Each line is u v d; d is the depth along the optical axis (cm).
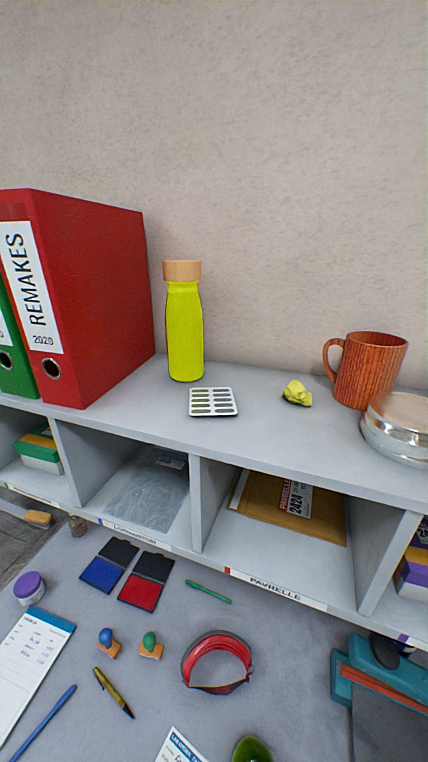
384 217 39.6
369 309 45.2
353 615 37.5
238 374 52.9
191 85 40.8
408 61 32.8
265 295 50.0
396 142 36.0
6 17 45.4
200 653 62.0
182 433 36.3
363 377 39.2
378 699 56.3
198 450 34.4
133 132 46.1
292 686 62.2
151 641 63.7
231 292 51.9
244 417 39.7
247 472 59.7
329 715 58.4
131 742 55.1
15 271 33.8
